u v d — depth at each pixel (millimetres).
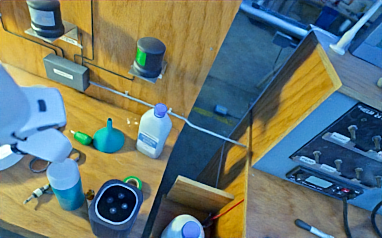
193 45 610
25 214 537
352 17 3877
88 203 555
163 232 734
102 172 674
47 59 714
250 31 4153
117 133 740
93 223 452
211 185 1098
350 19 3873
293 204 682
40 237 925
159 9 558
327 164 634
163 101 793
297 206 682
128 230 473
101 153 715
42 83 823
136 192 500
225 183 909
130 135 798
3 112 229
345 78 469
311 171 662
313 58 604
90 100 844
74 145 702
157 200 1456
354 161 601
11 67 824
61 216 561
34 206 555
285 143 613
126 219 454
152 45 542
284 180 737
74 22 637
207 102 2312
